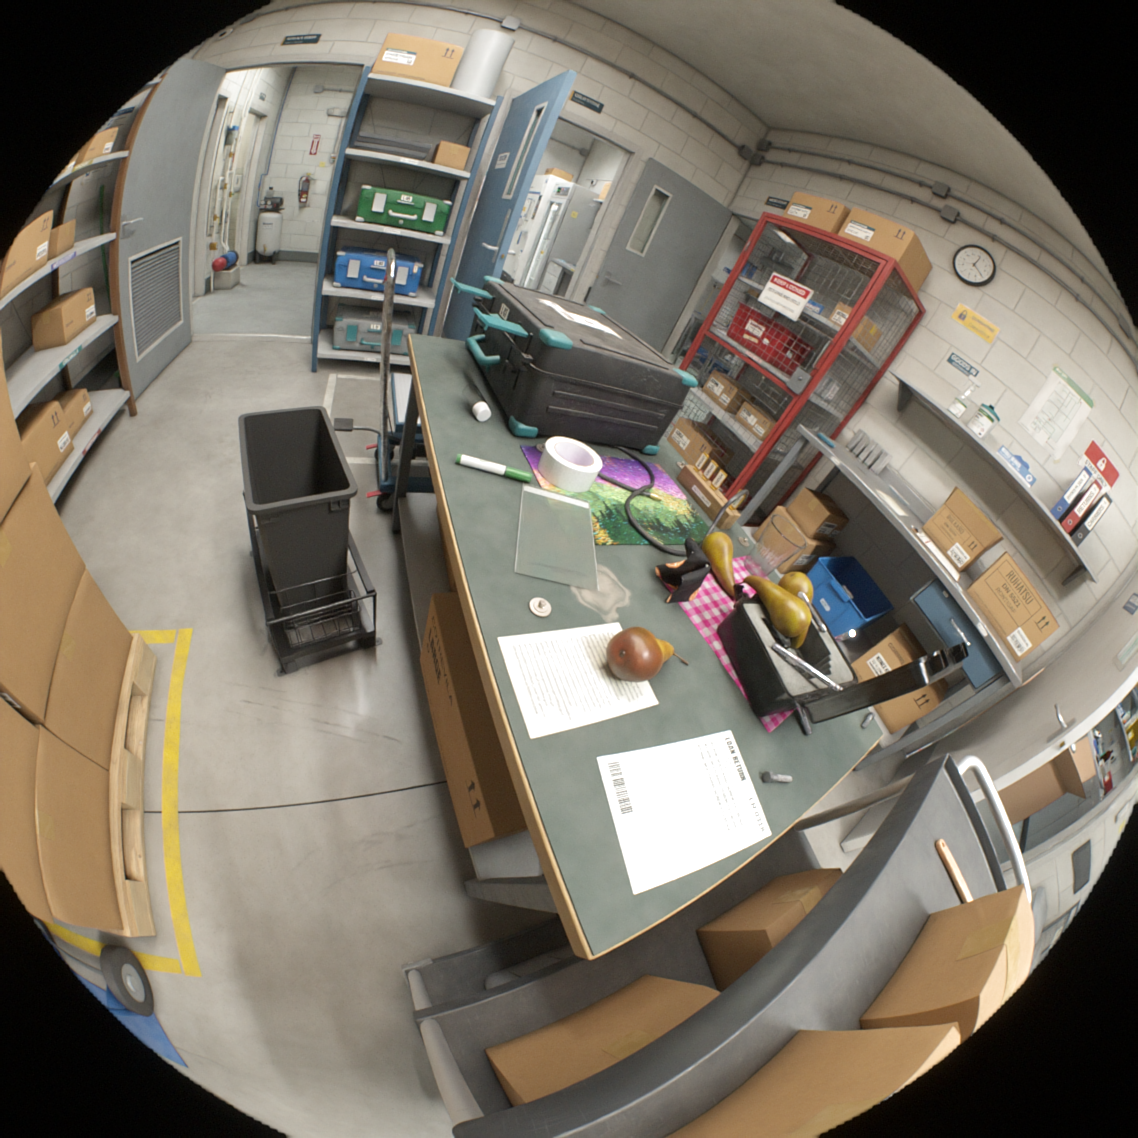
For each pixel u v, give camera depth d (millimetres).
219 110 1313
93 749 497
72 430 974
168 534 1137
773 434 1985
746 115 1864
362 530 1519
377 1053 461
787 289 1746
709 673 545
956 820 366
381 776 962
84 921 213
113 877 391
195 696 869
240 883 628
